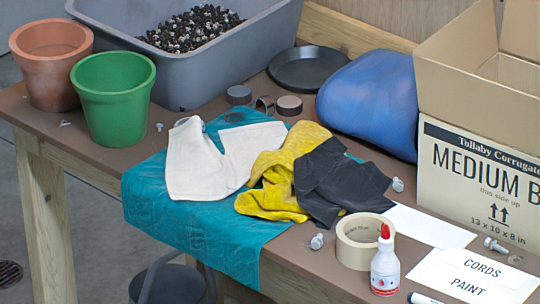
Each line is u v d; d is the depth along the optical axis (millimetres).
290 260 2728
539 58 2851
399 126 2902
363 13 3247
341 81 3032
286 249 2753
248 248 2777
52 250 3392
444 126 2722
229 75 3156
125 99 2939
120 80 3073
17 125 3124
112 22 3281
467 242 2753
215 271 3876
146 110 3012
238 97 3125
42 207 3318
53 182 3316
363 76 3024
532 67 2866
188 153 2984
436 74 2651
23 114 3129
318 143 2917
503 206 2722
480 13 2829
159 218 2913
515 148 2927
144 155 3001
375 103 2946
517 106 2575
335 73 3066
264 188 2873
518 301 2625
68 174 4478
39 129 3083
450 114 2693
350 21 3232
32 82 3091
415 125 2894
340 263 2718
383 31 3195
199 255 2880
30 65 3049
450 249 2737
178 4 3410
